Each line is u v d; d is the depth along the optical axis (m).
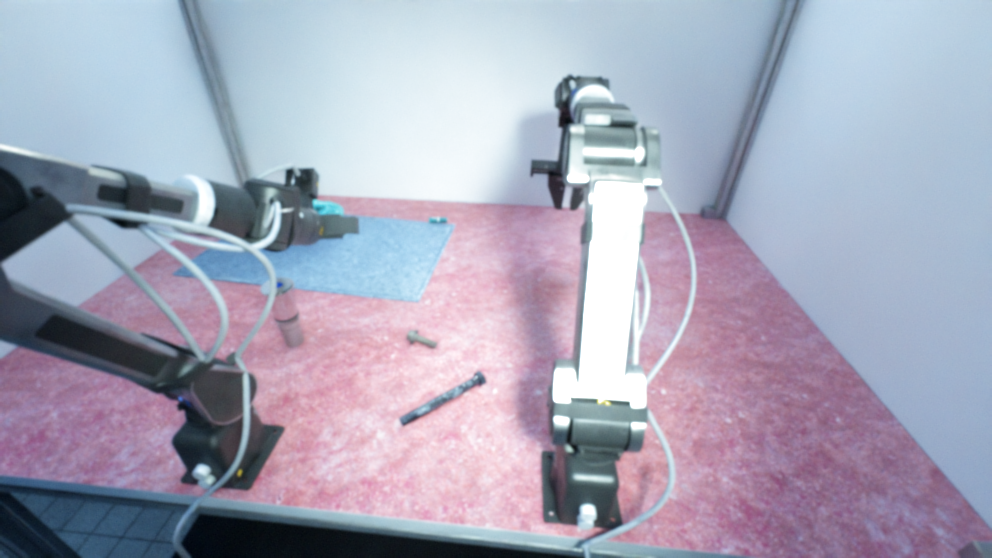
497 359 0.699
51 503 1.400
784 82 0.925
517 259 0.965
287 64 1.068
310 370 0.675
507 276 0.906
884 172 0.655
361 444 0.565
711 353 0.717
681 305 0.827
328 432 0.580
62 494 0.560
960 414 0.523
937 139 0.574
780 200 0.912
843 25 0.761
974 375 0.510
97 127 0.821
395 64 1.043
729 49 0.957
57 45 0.743
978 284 0.512
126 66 0.872
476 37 0.994
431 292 0.854
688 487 0.520
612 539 0.470
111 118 0.848
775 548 0.464
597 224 0.403
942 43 0.576
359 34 1.015
